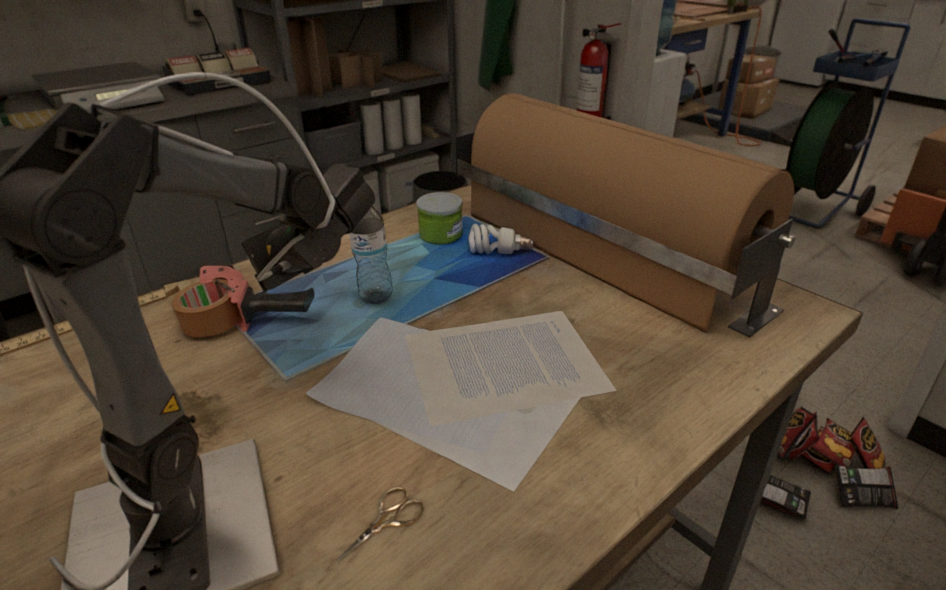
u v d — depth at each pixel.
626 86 2.373
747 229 0.938
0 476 0.755
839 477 1.810
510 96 1.299
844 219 3.448
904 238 2.980
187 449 0.624
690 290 0.999
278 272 0.814
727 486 1.856
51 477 0.754
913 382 1.943
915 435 2.000
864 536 1.708
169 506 0.629
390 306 1.070
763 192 0.923
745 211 0.907
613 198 1.061
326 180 0.777
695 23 3.738
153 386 0.574
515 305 1.080
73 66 2.414
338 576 0.642
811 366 0.958
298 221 0.733
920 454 1.964
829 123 3.072
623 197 1.046
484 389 0.888
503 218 1.305
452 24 2.981
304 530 0.689
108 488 0.725
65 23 2.344
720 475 1.892
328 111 3.091
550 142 1.160
